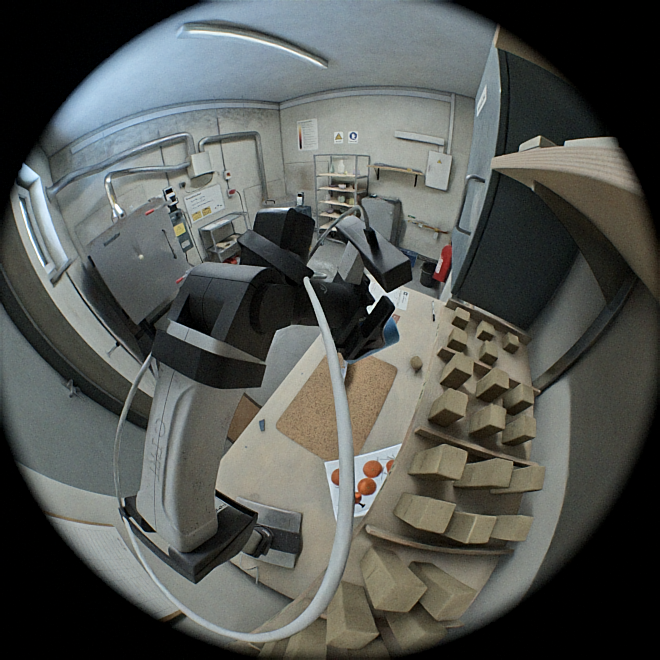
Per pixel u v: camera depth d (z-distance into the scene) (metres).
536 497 0.077
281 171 2.939
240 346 0.114
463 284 0.349
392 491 0.159
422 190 2.163
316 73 0.986
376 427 0.518
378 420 0.532
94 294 0.906
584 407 0.077
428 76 0.704
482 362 0.265
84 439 0.265
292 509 0.355
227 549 0.075
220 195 2.212
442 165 1.696
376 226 2.586
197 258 2.378
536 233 0.185
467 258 0.312
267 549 0.207
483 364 0.239
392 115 1.543
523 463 0.123
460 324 0.312
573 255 0.142
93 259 0.629
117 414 0.686
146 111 0.570
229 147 1.862
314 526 0.320
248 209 2.769
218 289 0.112
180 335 0.104
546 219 0.156
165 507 0.059
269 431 0.513
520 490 0.082
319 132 2.171
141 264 1.034
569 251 0.146
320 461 0.455
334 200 2.687
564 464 0.066
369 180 2.462
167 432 0.080
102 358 0.601
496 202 0.208
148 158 1.034
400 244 2.954
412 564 0.081
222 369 0.098
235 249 2.948
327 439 0.496
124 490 0.285
